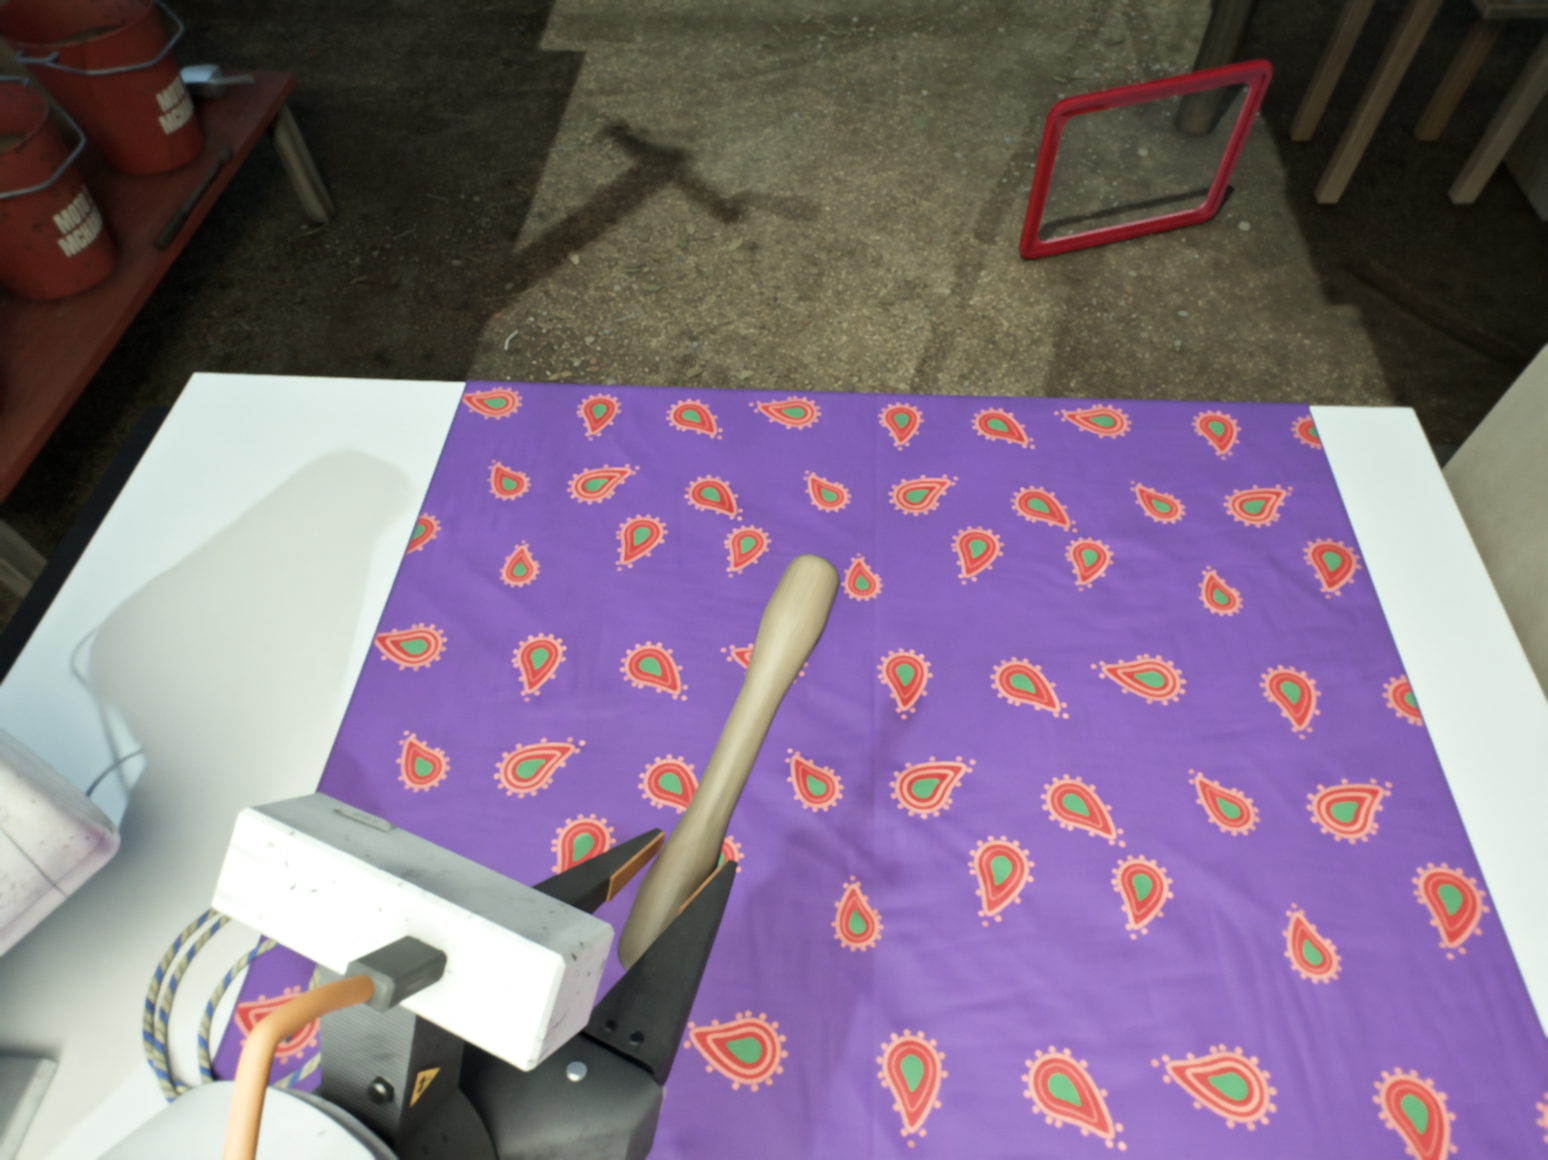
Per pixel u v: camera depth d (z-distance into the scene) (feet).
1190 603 2.814
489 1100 0.842
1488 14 6.206
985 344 7.010
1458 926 2.277
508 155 8.571
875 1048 2.143
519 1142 0.812
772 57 9.487
